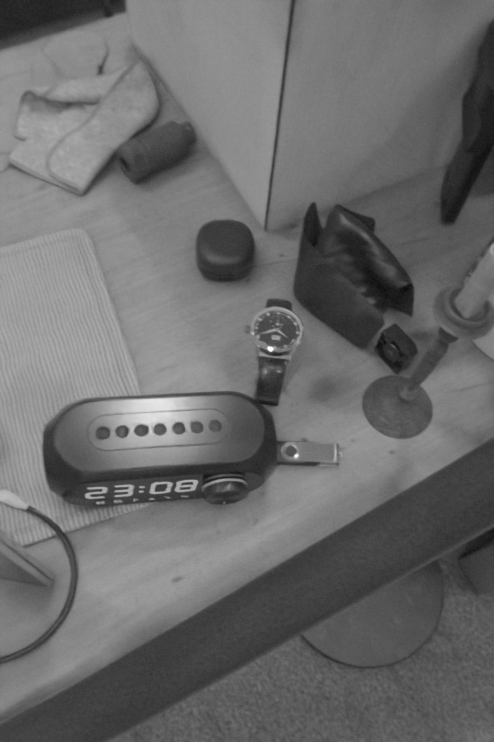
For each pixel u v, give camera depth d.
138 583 0.418
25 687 0.390
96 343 0.487
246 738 1.029
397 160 0.534
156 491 0.408
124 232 0.537
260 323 0.436
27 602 0.411
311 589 0.276
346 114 0.451
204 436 0.390
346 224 0.464
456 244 0.542
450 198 0.523
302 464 0.450
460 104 0.500
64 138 0.561
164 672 0.289
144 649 0.301
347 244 0.475
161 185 0.560
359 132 0.476
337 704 1.053
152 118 0.586
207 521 0.436
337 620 1.078
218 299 0.512
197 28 0.475
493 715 1.049
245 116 0.473
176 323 0.501
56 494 0.403
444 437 0.467
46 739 0.296
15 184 0.557
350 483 0.450
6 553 0.294
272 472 0.417
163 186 0.559
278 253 0.532
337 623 1.077
